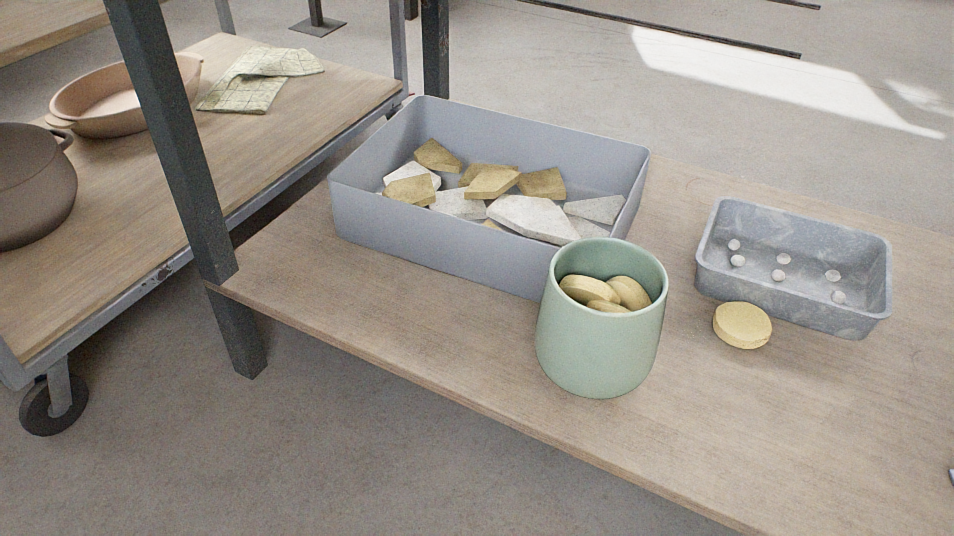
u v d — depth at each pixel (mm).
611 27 2233
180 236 1082
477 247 908
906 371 845
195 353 1133
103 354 1129
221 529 901
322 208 1086
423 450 998
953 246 1036
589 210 1058
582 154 1093
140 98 766
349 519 914
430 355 853
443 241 929
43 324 931
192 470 967
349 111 1402
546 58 2042
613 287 798
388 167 1129
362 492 945
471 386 817
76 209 1132
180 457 983
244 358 1055
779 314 902
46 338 917
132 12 687
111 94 1421
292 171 1273
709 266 901
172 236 1082
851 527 687
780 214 999
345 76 1525
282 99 1437
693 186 1149
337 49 2068
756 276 971
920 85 1941
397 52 1471
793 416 790
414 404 1061
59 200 1048
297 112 1395
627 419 784
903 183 1555
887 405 805
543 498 942
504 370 837
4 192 973
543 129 1095
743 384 826
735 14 2338
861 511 701
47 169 1024
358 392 1077
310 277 961
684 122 1756
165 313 1203
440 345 866
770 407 800
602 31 2206
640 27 2237
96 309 975
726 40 2149
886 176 1577
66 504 924
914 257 1015
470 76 1941
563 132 1082
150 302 1224
